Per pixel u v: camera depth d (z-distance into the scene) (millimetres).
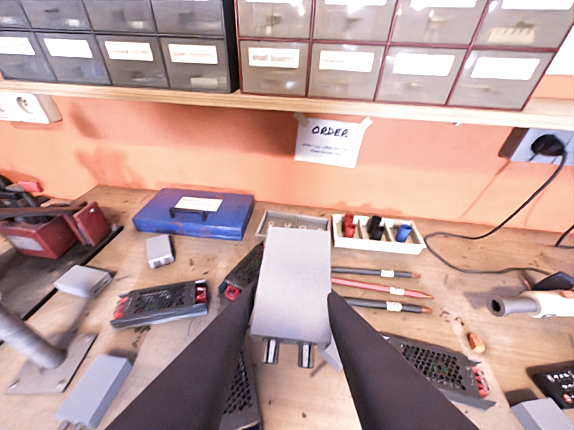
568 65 442
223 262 525
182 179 730
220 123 607
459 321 431
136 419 62
